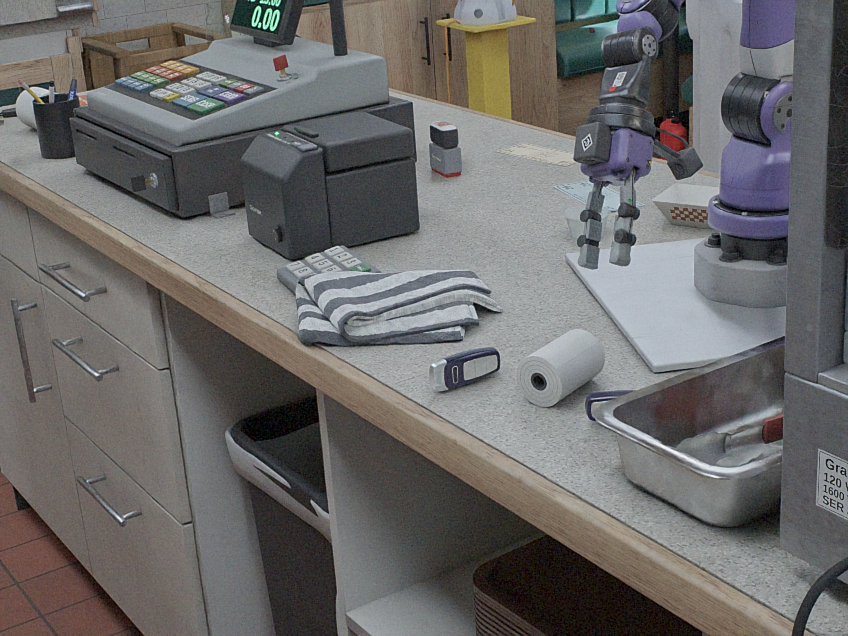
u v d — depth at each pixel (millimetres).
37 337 2541
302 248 1811
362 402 1449
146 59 4463
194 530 2137
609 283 1636
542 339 1516
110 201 2147
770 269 1515
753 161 1515
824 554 1001
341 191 1816
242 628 2220
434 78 5036
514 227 1892
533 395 1359
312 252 1821
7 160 2437
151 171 2037
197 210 2026
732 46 3687
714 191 1875
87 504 2547
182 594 2204
